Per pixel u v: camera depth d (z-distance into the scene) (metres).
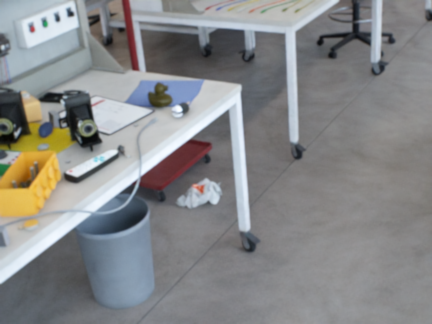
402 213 3.017
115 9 6.766
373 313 2.447
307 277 2.666
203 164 3.604
